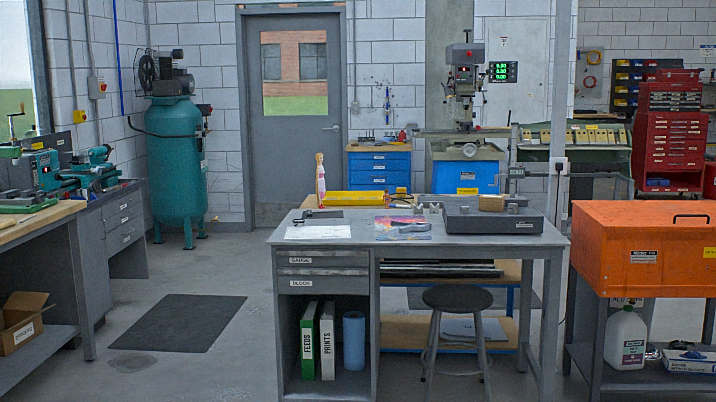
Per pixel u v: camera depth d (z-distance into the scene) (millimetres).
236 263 5082
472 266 3343
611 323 2844
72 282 3418
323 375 2853
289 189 6056
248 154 5964
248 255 5298
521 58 5543
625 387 2667
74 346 3504
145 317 3952
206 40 5716
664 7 8784
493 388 3032
